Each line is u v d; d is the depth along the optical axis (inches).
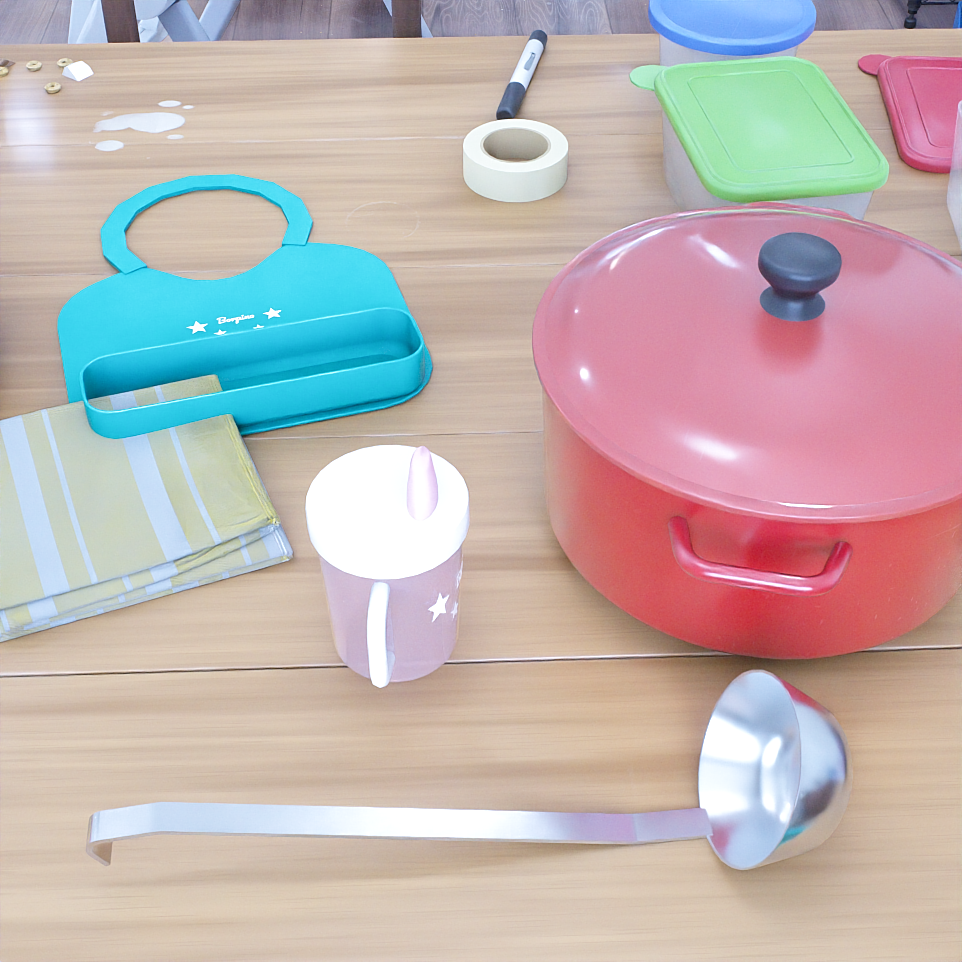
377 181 40.47
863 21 114.84
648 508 25.27
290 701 26.81
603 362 26.07
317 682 27.14
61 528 29.40
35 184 40.33
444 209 39.39
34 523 29.50
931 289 27.52
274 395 31.90
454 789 25.36
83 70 45.02
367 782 25.47
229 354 33.37
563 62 45.83
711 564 23.65
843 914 23.56
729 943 23.18
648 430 24.90
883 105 43.76
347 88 44.53
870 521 24.00
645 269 28.01
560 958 22.98
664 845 24.53
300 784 25.44
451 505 25.29
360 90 44.43
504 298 36.31
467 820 24.07
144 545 29.06
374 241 38.22
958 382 25.50
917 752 25.96
